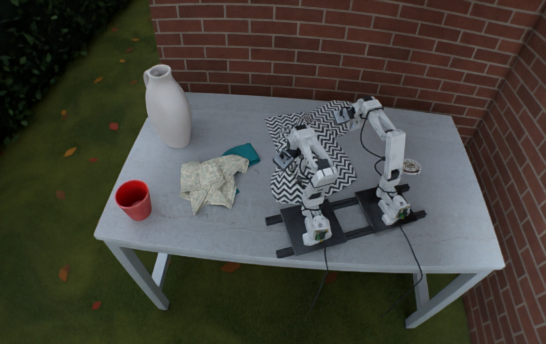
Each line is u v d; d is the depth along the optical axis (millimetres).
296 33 1327
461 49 1286
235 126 1277
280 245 950
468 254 928
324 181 783
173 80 1036
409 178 1128
